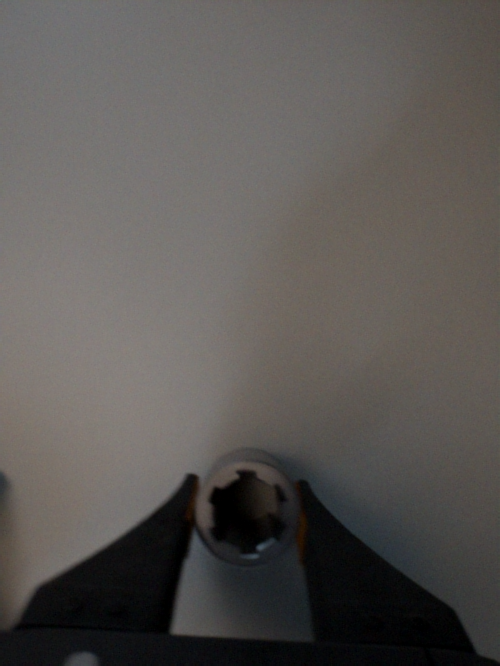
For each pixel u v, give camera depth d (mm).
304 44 217
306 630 187
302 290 203
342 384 198
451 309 202
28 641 93
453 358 200
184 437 196
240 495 193
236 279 204
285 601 188
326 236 206
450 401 198
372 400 198
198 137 211
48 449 195
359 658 93
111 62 216
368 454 195
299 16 219
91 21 218
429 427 196
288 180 209
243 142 211
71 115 213
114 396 198
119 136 211
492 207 208
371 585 124
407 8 220
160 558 130
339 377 199
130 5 219
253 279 204
